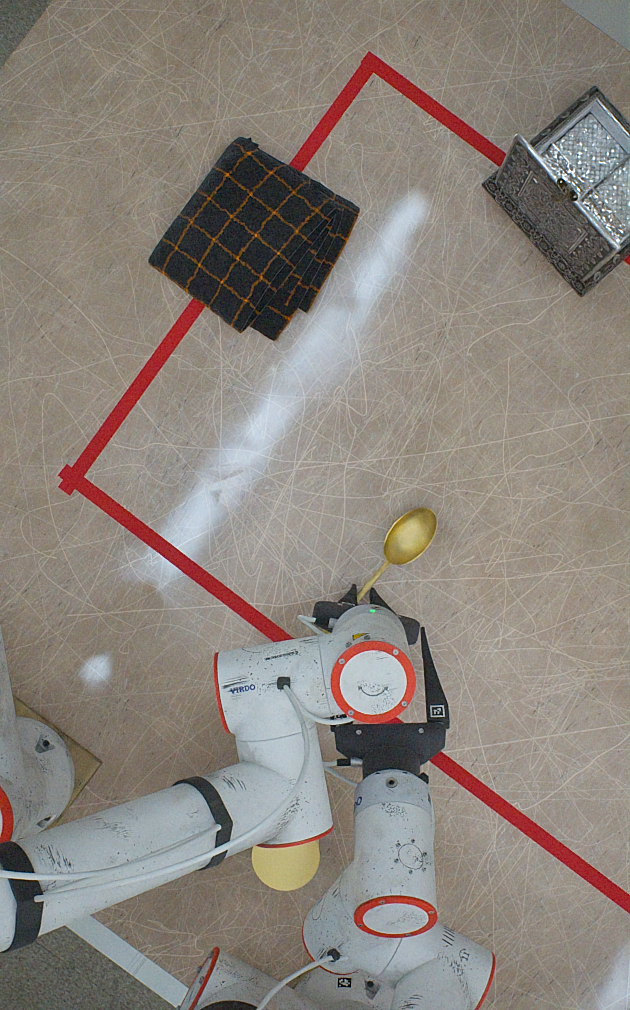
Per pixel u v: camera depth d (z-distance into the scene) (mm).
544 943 1347
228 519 1360
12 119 1371
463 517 1360
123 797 1352
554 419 1363
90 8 1374
